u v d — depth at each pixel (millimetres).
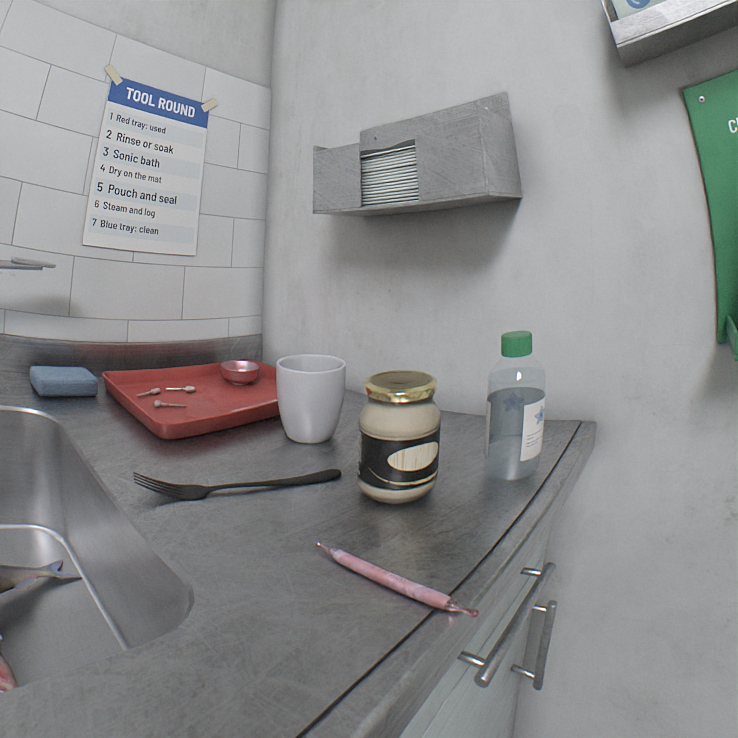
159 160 681
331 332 573
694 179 310
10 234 461
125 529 141
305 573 109
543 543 170
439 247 513
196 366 521
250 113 870
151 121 698
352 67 776
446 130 457
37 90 571
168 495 188
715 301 234
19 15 586
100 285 523
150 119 698
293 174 785
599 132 416
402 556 121
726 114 298
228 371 503
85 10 686
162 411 369
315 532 159
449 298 469
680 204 312
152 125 697
